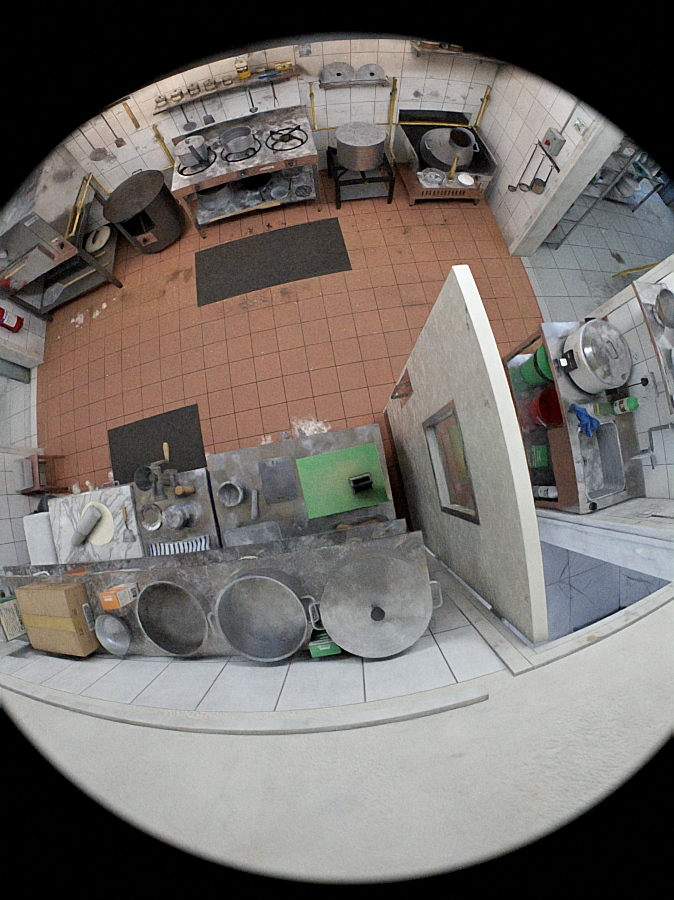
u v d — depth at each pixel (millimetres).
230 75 1456
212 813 355
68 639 919
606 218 2951
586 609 2758
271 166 2190
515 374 2663
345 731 604
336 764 498
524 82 1418
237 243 2928
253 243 2926
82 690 738
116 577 1058
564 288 2899
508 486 796
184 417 2852
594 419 1958
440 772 430
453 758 458
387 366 2866
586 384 1860
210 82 1451
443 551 1664
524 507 759
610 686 487
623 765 277
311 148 2147
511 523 813
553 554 2787
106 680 829
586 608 2758
